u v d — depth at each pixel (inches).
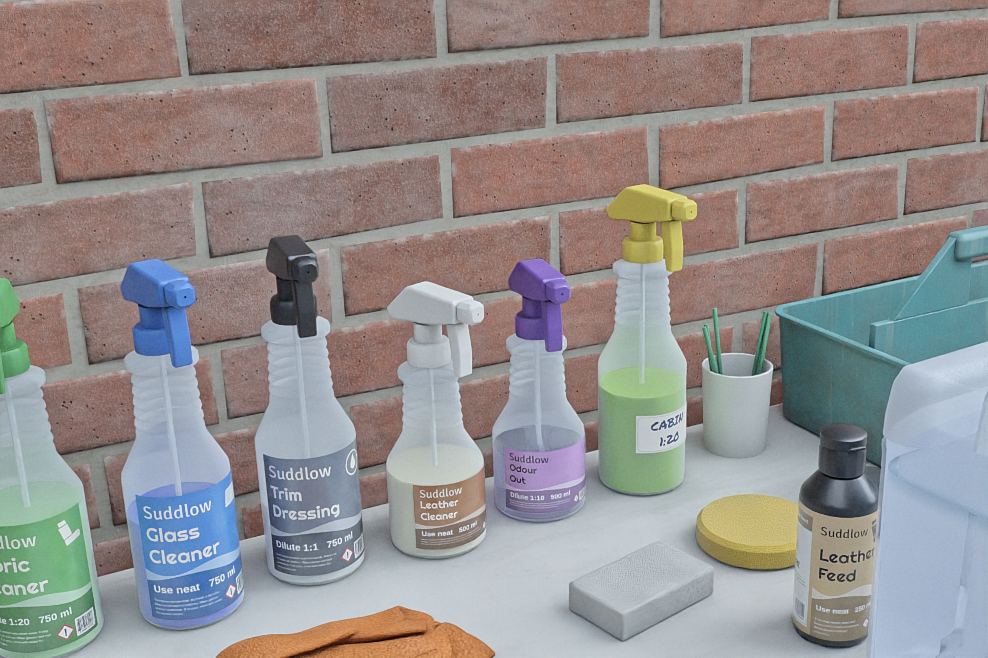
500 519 42.07
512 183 44.53
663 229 40.33
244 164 39.77
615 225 47.13
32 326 38.09
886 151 52.57
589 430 49.30
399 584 38.18
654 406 42.13
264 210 40.46
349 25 40.07
